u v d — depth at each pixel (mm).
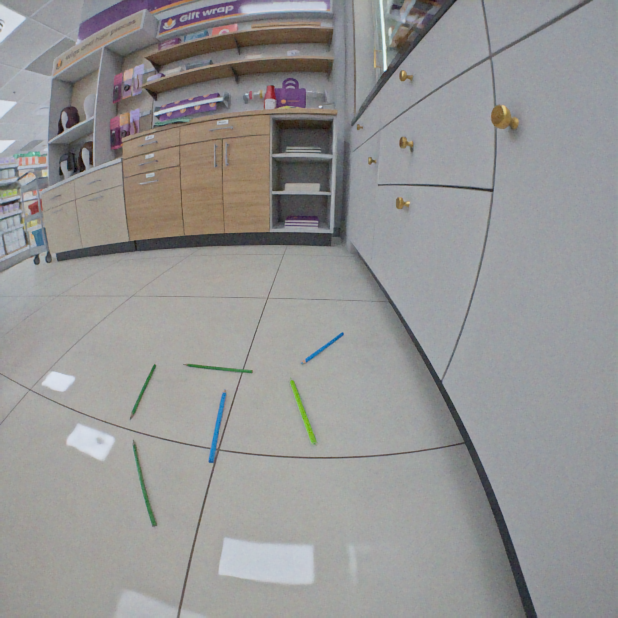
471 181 271
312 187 1471
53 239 1504
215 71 1189
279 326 724
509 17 77
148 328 686
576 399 112
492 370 243
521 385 189
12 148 2751
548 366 154
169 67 1213
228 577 175
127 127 1360
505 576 122
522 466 155
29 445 245
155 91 1278
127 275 1144
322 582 178
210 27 1042
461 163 287
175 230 1528
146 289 964
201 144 1266
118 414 389
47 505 169
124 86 1148
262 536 236
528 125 138
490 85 166
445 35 197
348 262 1314
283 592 164
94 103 1141
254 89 1386
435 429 393
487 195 242
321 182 1751
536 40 69
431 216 411
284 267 1210
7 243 1737
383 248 734
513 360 207
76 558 123
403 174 528
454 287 346
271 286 992
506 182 201
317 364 576
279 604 148
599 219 89
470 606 104
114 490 249
